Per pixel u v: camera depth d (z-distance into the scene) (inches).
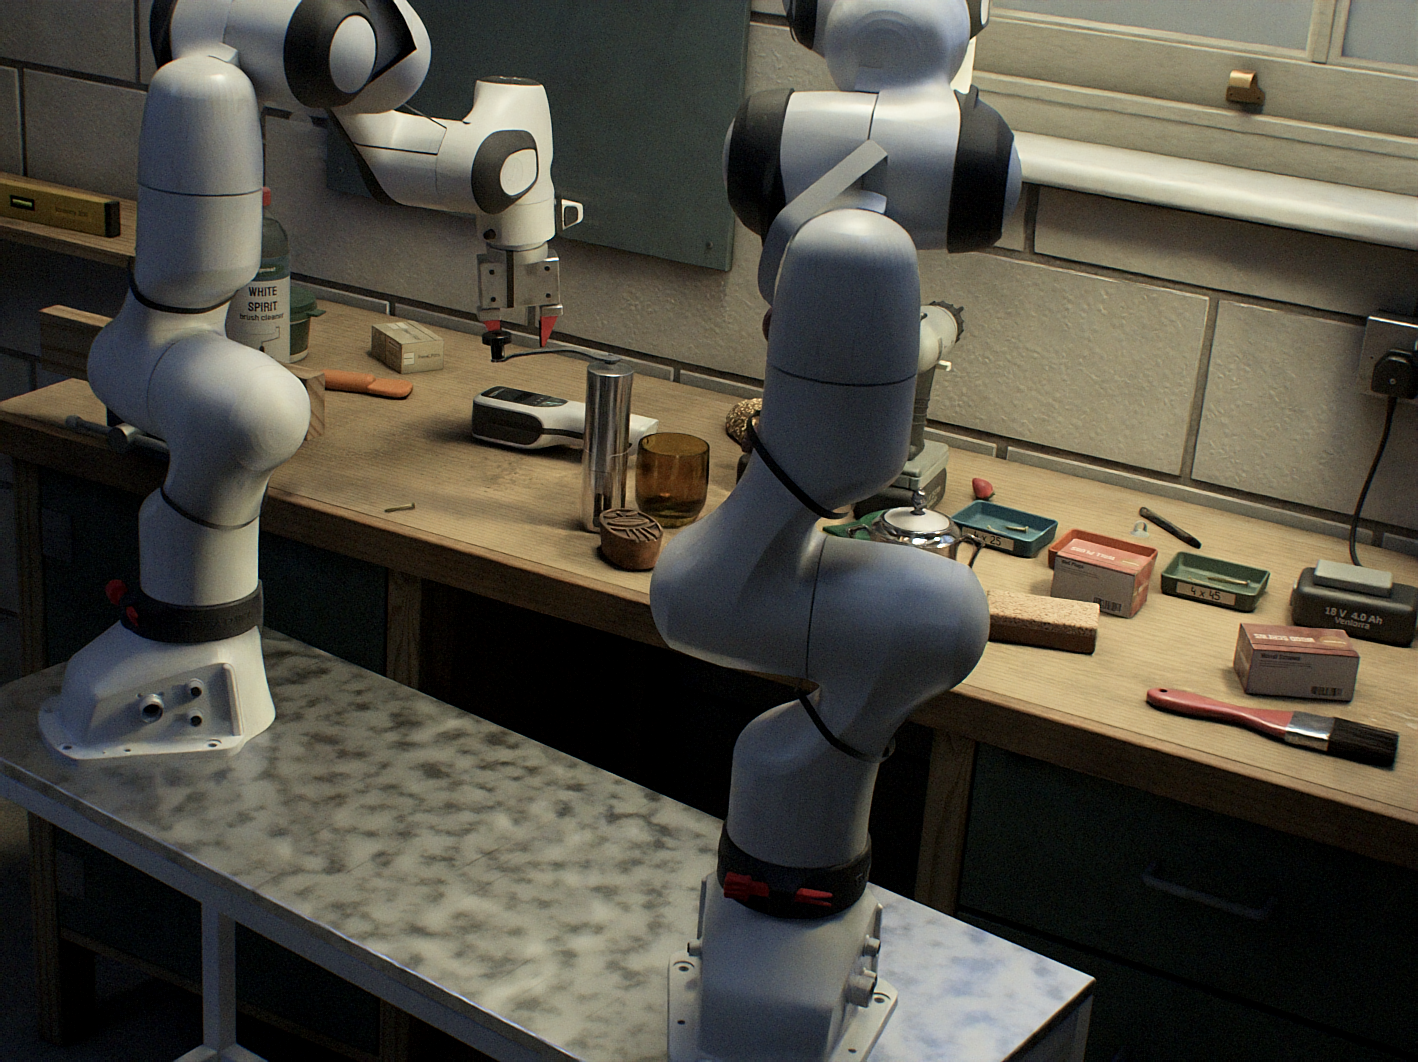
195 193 75.84
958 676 64.17
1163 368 99.43
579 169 110.59
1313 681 81.19
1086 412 101.84
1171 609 88.57
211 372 77.24
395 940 71.35
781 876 66.24
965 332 103.64
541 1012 68.14
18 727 83.17
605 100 108.73
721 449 102.83
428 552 90.24
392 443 100.54
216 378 77.04
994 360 103.33
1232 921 79.34
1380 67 95.63
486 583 89.24
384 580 94.20
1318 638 82.10
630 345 112.89
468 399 107.11
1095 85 101.67
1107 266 99.37
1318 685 81.24
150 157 75.99
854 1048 66.87
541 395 101.17
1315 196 94.05
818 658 64.04
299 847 76.38
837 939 66.56
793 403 61.69
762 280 63.17
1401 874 75.70
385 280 119.30
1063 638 83.86
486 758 83.41
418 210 116.91
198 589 80.96
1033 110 102.53
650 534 88.60
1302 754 77.17
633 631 86.36
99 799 78.54
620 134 108.87
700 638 64.67
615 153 109.32
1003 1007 70.13
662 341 111.90
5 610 141.99
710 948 66.75
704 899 70.08
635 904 74.40
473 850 76.99
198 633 81.35
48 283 131.58
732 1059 65.59
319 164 119.22
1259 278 96.15
